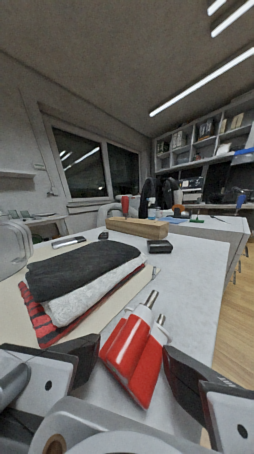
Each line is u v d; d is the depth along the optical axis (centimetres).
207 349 10.3
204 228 56.3
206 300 15.0
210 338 11.1
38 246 38.1
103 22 81.2
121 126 190.1
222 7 78.0
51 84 118.2
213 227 56.3
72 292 14.1
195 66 113.2
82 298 13.1
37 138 119.5
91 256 20.9
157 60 106.1
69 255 21.8
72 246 35.6
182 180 225.4
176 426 7.0
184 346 10.6
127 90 133.7
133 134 212.7
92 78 118.0
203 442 34.0
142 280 19.1
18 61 99.9
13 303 16.3
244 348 53.6
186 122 182.5
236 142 172.3
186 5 76.2
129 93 137.7
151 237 37.3
